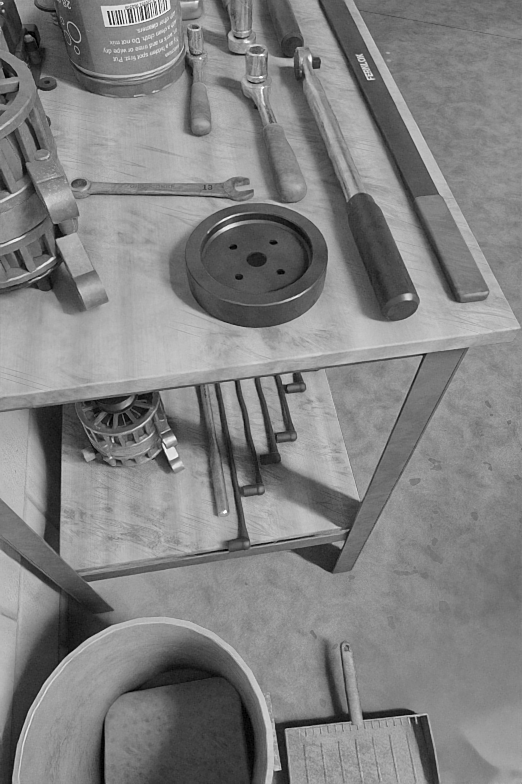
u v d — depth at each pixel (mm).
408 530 1188
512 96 2024
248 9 628
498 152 1855
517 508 1214
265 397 1053
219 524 925
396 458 692
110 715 945
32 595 913
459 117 1956
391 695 1027
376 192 541
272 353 441
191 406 1042
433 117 1955
